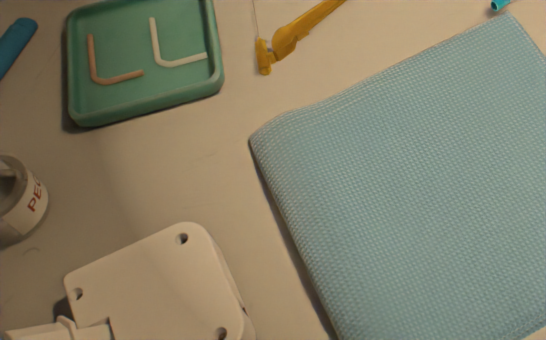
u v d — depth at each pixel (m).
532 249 0.373
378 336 0.347
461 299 0.362
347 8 0.466
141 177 0.414
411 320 0.353
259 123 0.427
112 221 0.401
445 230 0.381
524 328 0.355
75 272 0.366
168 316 0.352
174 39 0.457
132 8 0.471
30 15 0.479
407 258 0.372
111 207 0.405
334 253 0.369
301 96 0.435
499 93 0.421
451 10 0.461
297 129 0.409
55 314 0.376
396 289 0.360
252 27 0.463
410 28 0.456
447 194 0.391
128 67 0.448
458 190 0.392
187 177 0.412
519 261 0.370
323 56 0.449
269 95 0.437
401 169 0.399
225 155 0.418
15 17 0.479
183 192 0.407
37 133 0.432
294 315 0.369
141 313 0.353
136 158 0.420
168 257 0.367
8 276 0.388
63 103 0.442
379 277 0.362
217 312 0.351
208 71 0.443
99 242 0.395
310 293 0.374
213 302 0.354
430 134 0.410
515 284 0.364
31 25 0.464
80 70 0.448
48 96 0.445
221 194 0.405
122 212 0.403
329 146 0.405
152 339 0.346
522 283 0.365
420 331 0.351
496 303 0.360
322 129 0.410
